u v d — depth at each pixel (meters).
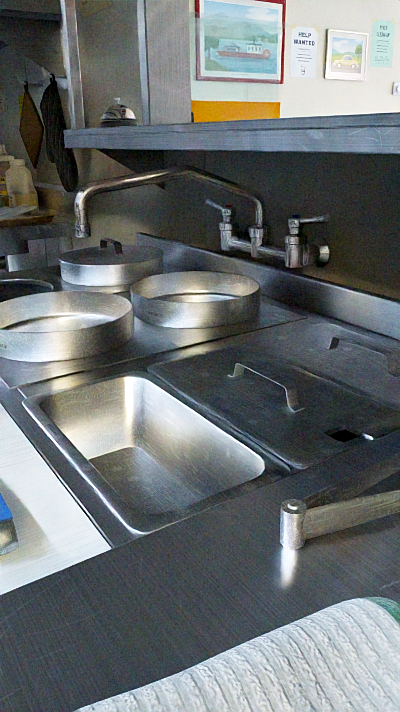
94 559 0.374
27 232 1.819
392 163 0.895
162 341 0.910
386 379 0.753
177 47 1.455
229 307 0.969
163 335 0.938
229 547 0.382
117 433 0.788
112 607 0.335
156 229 1.574
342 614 0.294
